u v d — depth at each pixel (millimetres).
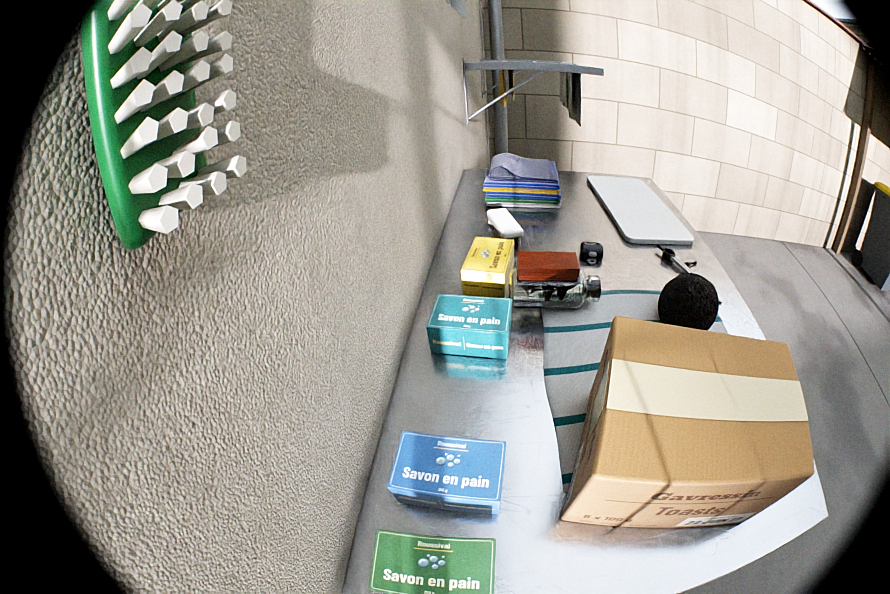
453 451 282
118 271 70
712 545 182
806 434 148
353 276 296
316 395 225
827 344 1202
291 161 190
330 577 183
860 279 1614
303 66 179
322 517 201
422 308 510
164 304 96
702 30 1421
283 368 187
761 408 186
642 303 485
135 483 58
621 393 231
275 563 127
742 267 1947
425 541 211
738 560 152
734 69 1520
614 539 225
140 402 75
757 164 1909
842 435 705
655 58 1668
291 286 200
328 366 247
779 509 175
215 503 101
